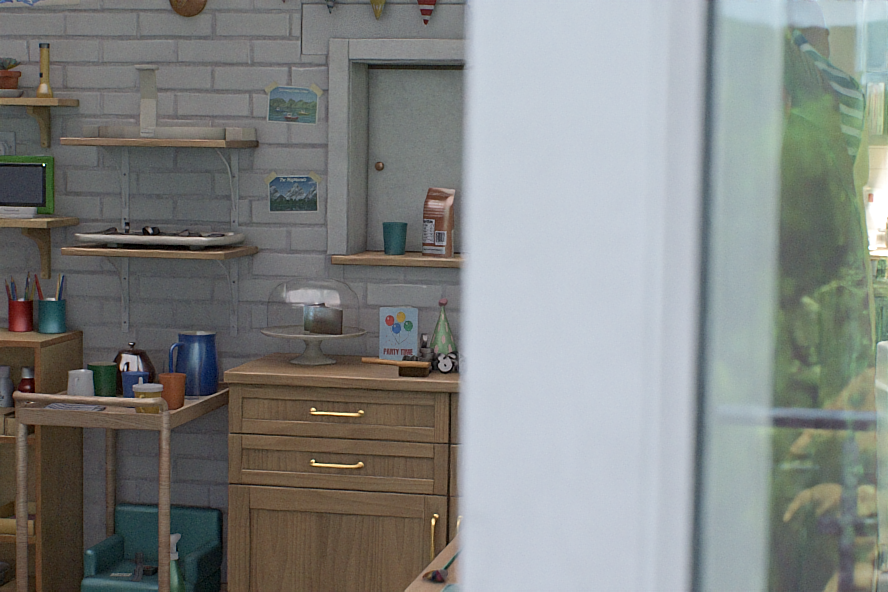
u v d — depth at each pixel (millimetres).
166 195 5342
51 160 5259
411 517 4819
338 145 5209
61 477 5306
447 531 4812
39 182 5268
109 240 5078
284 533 4900
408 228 5400
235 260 5310
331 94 5201
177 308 5362
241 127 5277
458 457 4780
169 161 5329
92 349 5428
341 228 5228
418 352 5230
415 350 5130
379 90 5383
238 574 4927
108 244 5159
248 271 5312
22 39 5391
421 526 4823
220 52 5271
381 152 5398
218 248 5174
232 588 4934
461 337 5202
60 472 5298
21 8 5383
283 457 4884
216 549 5240
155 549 5320
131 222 5371
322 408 4851
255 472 4895
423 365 4801
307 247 5267
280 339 5308
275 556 4911
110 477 5389
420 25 5149
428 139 5366
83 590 5101
